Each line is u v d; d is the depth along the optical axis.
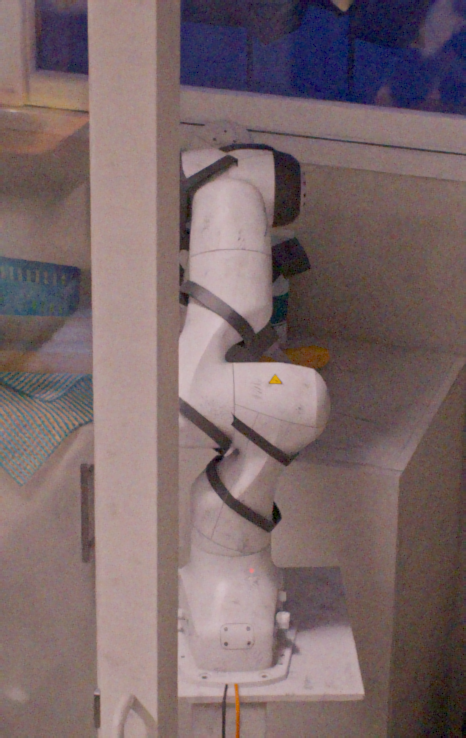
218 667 2.904
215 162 2.991
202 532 2.928
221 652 2.898
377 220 3.654
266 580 2.949
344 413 3.480
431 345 3.710
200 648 2.904
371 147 3.622
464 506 3.806
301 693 2.883
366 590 3.378
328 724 3.495
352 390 3.560
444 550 3.722
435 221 3.622
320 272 3.724
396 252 3.665
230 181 2.920
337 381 3.592
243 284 2.875
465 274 3.641
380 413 3.481
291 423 2.852
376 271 3.690
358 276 3.704
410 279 3.676
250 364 2.883
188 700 2.878
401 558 3.376
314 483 3.336
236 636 2.896
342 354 3.692
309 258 3.721
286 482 3.351
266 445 2.859
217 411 2.842
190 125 3.720
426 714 3.772
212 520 2.910
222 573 2.931
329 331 3.761
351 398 3.532
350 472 3.308
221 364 2.864
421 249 3.649
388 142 3.647
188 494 3.415
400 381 3.594
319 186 3.665
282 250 3.534
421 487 3.452
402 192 3.621
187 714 3.576
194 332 2.873
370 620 3.396
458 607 3.886
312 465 3.325
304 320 3.768
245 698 2.881
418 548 3.497
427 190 3.606
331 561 3.378
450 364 3.658
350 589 3.387
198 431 2.851
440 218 3.617
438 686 3.849
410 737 3.657
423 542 3.531
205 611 2.915
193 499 2.929
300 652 2.976
